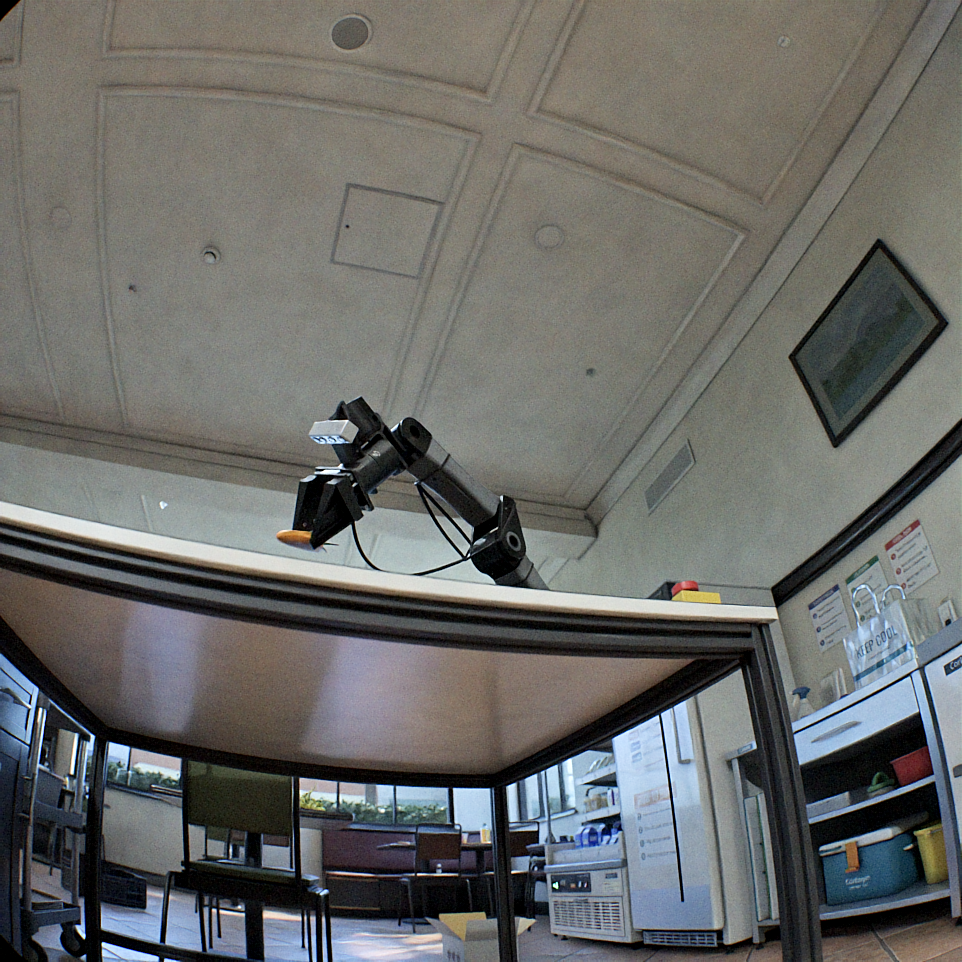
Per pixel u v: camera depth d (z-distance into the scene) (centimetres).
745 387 322.7
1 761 80.9
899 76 191.7
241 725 104.3
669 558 373.4
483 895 415.4
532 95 224.6
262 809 136.4
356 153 242.1
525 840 386.3
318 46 196.1
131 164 223.5
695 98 223.3
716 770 202.8
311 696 86.4
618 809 277.7
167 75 191.2
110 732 118.6
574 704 94.6
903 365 209.1
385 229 277.2
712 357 351.0
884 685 142.0
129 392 345.9
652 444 411.6
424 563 537.3
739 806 189.3
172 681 83.1
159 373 336.5
